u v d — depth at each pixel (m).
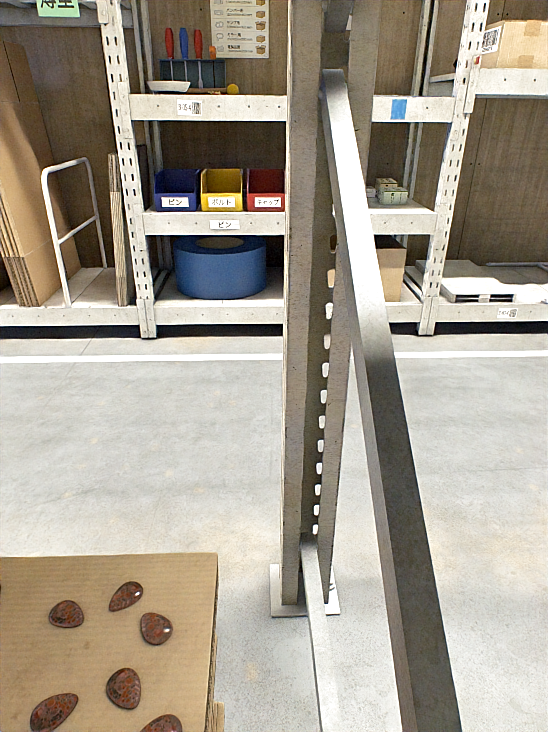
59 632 0.515
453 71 2.116
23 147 1.882
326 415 0.723
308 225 0.591
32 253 1.890
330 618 0.905
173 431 1.425
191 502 1.169
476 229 2.444
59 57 2.034
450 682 0.246
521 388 1.659
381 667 0.827
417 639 0.255
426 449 1.358
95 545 1.052
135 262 1.876
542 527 1.107
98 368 1.764
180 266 2.008
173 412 1.513
